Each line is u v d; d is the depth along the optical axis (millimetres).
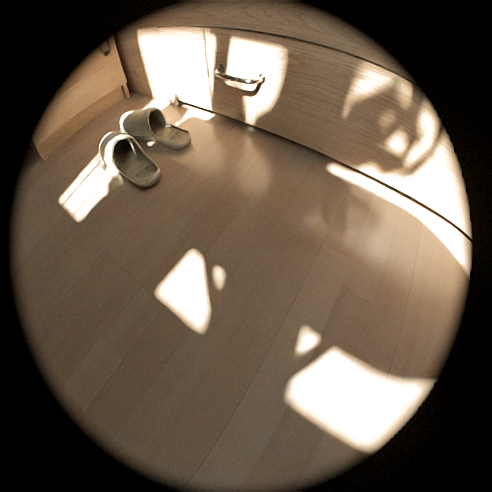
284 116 508
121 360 319
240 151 562
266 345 328
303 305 358
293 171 519
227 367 314
